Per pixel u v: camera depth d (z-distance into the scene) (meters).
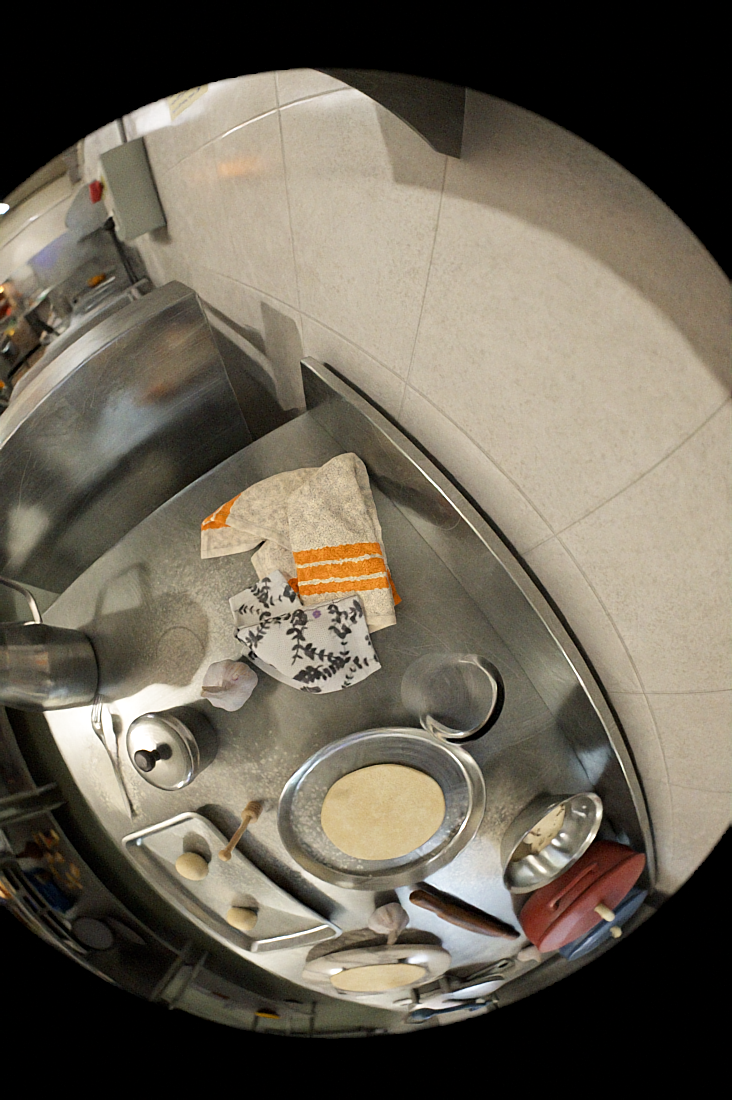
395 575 0.341
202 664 0.313
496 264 0.101
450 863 0.204
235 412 0.430
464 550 0.284
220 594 0.339
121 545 0.363
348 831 0.241
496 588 0.268
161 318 0.228
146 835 0.226
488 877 0.199
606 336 0.079
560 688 0.237
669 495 0.091
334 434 0.389
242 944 0.144
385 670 0.308
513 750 0.267
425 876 0.200
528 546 0.243
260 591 0.331
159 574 0.348
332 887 0.213
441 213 0.092
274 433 0.410
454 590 0.333
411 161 0.062
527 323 0.117
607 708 0.187
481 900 0.180
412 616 0.326
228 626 0.327
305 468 0.374
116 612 0.333
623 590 0.155
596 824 0.159
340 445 0.397
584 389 0.114
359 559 0.309
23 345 2.260
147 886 0.668
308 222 0.169
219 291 0.451
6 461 0.197
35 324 0.464
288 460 0.394
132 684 0.303
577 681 0.205
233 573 0.346
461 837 0.226
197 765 0.222
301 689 0.300
